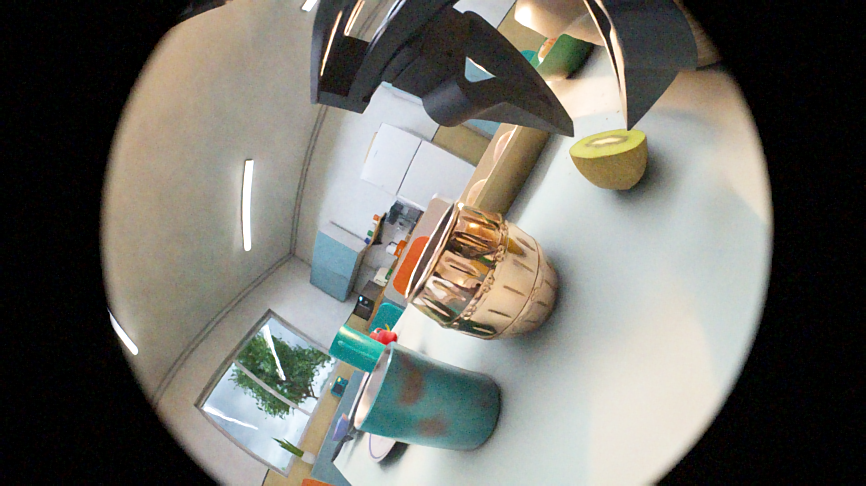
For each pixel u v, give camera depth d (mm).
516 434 82
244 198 1592
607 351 70
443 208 1263
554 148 247
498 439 89
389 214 2254
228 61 584
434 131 2228
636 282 73
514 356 139
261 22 569
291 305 2461
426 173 1819
